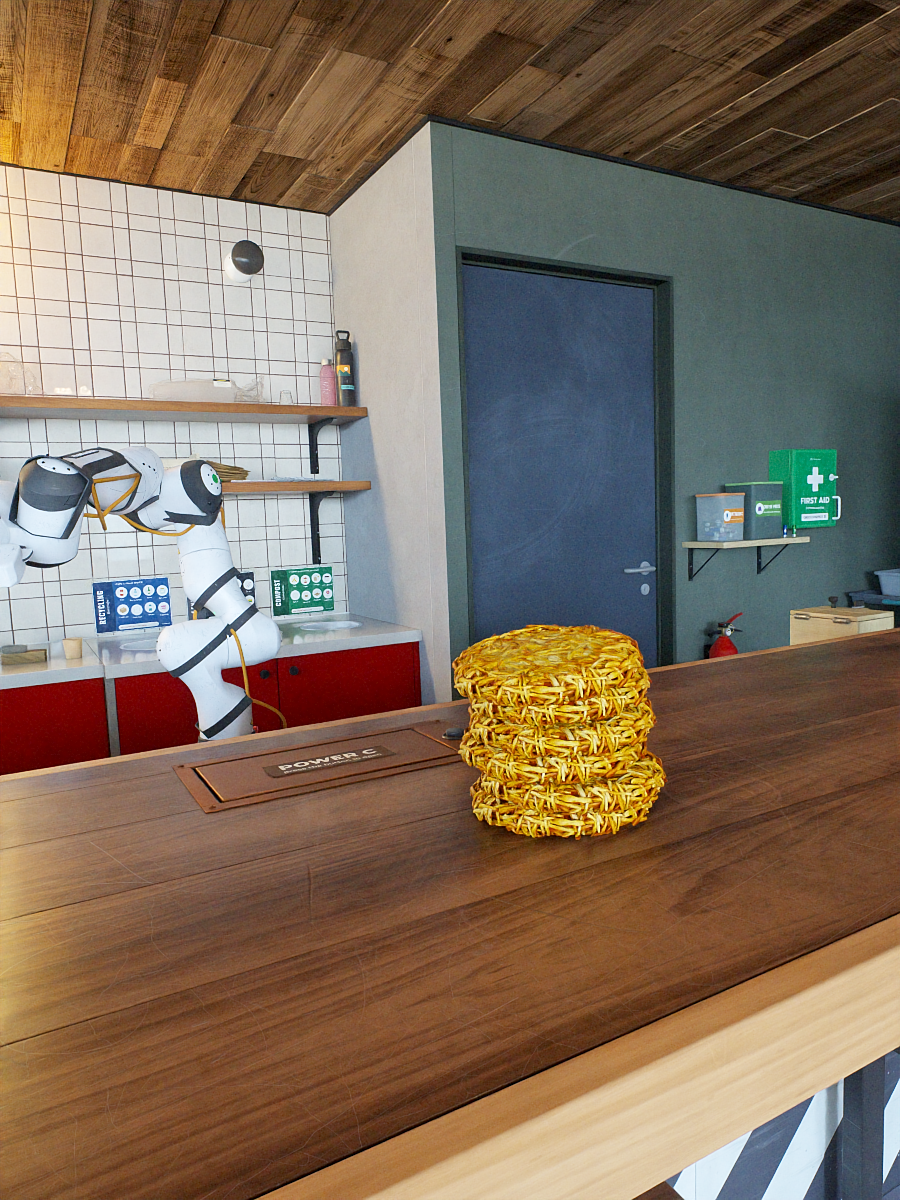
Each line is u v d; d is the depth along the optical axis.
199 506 1.664
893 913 0.370
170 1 1.957
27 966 0.353
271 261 3.246
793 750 0.617
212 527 1.728
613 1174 0.268
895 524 3.896
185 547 1.707
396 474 2.996
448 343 2.660
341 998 0.320
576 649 0.481
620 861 0.435
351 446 3.347
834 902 0.382
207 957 0.354
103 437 2.995
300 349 3.330
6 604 2.882
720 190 3.190
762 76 2.408
